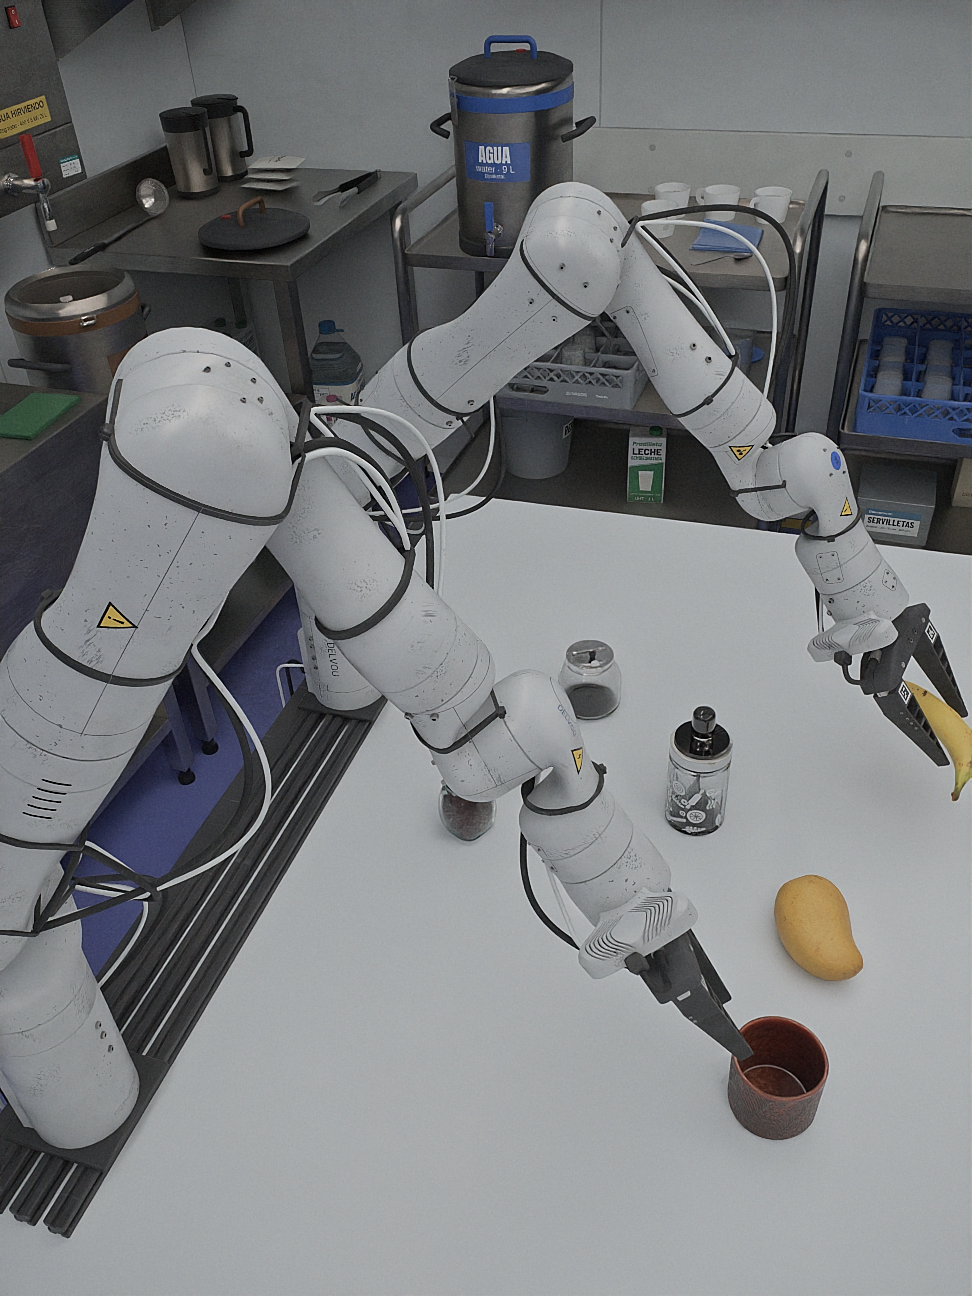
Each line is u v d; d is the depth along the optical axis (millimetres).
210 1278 859
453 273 3061
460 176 2321
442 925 1118
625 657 1450
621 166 2718
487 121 2197
